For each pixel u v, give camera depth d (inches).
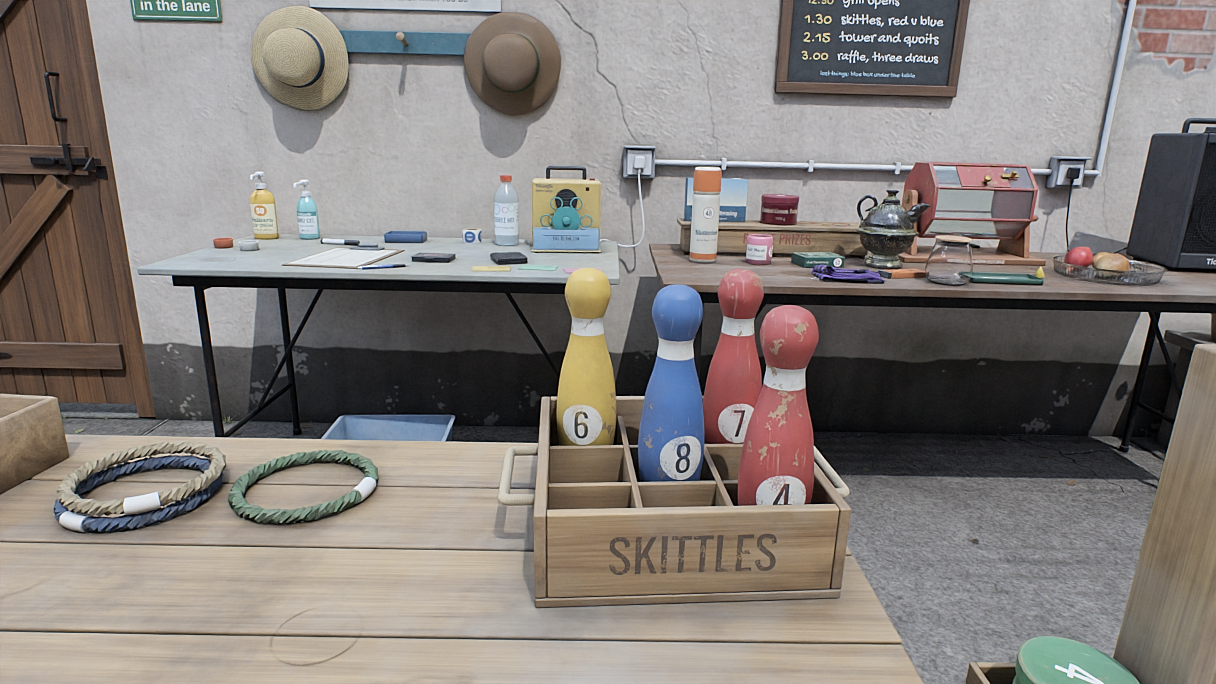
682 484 25.16
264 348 104.50
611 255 87.27
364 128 96.04
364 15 92.14
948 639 63.59
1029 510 86.35
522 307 103.15
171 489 28.86
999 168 86.63
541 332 104.22
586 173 90.83
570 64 94.04
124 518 25.70
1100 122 96.71
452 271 75.00
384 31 91.98
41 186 97.39
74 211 99.18
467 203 98.94
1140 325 104.79
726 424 28.62
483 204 99.00
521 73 89.31
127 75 93.87
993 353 105.78
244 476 29.01
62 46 93.23
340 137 96.33
